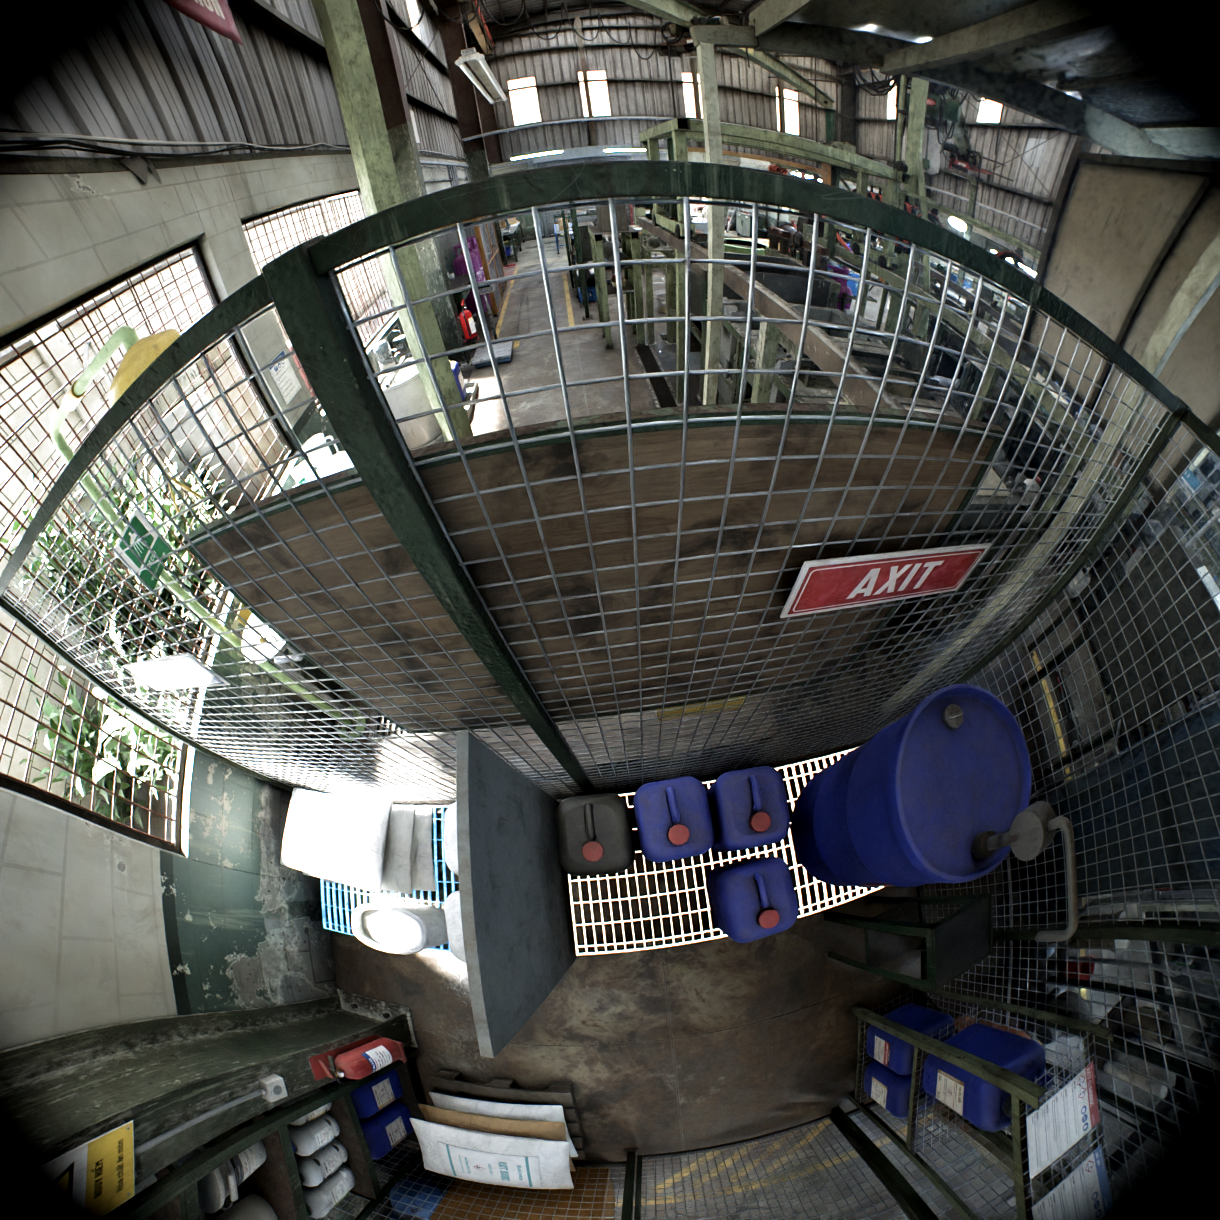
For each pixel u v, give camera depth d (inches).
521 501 18.22
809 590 23.41
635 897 61.06
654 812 53.87
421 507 15.52
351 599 22.41
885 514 18.98
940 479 16.54
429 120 117.72
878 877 38.36
